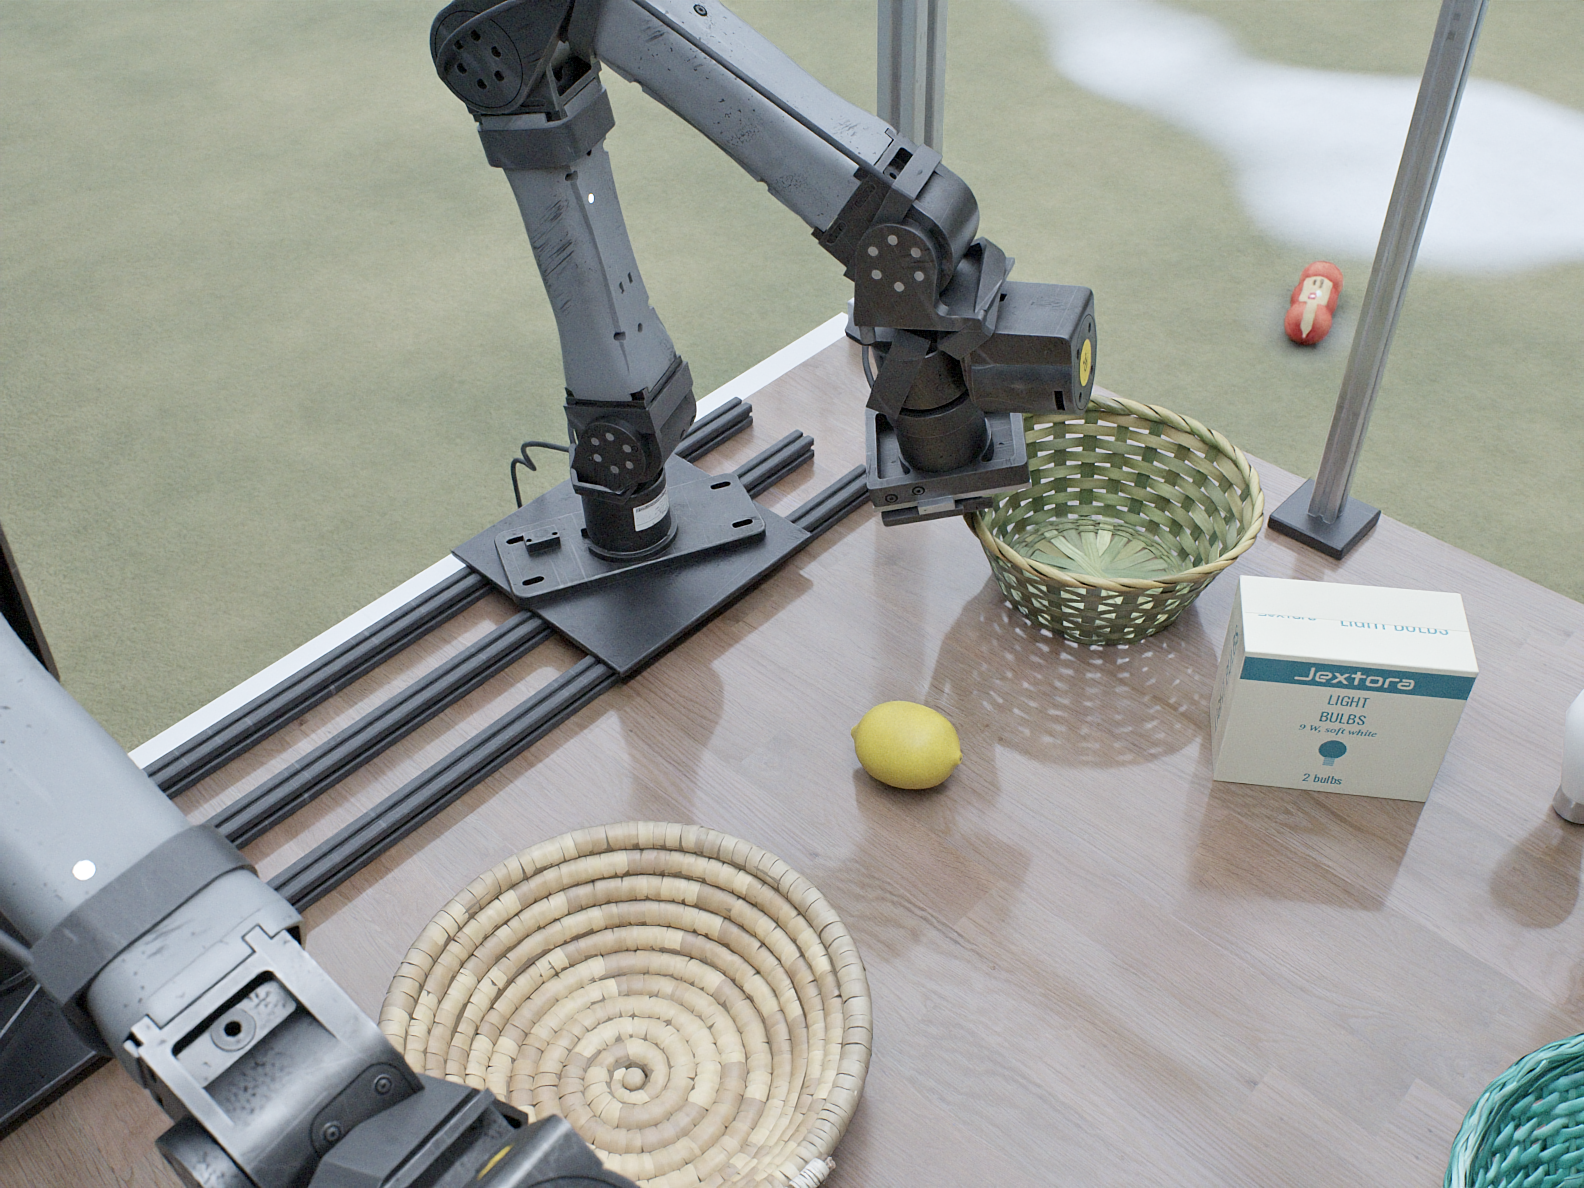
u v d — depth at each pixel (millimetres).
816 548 1106
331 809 938
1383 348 988
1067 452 1099
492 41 791
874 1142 763
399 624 1031
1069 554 1087
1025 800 924
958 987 828
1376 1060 787
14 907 429
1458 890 864
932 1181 747
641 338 942
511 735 952
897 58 1169
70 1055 787
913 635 1035
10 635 465
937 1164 754
